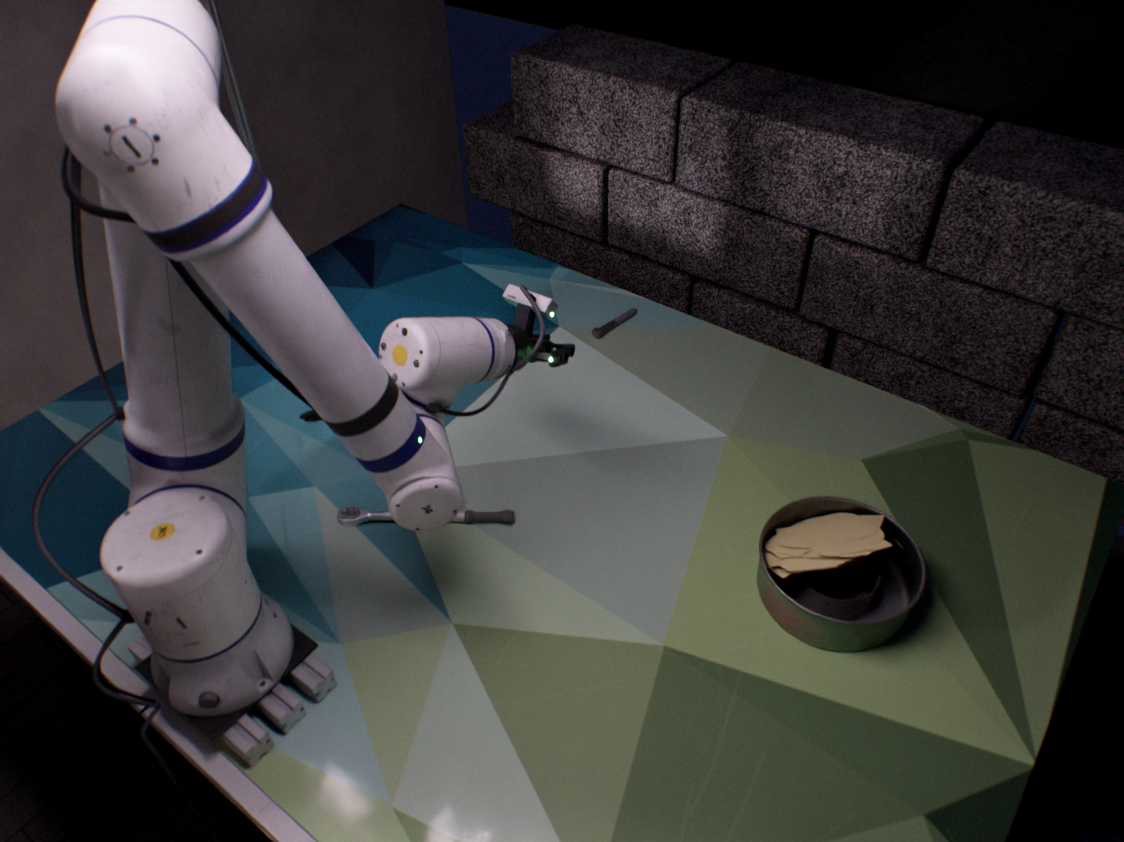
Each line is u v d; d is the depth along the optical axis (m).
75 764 1.972
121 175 0.759
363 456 1.075
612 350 1.875
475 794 1.158
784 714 1.234
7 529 1.528
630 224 2.916
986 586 1.391
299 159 2.853
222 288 0.877
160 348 1.035
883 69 2.620
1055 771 1.910
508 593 1.402
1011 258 2.179
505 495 1.564
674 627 1.347
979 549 1.448
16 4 2.013
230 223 0.815
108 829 1.861
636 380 1.797
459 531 1.503
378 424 1.040
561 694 1.266
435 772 1.182
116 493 1.588
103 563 1.051
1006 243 2.166
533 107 2.895
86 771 1.959
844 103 2.459
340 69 2.840
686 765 1.182
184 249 0.819
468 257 2.171
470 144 3.157
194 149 0.769
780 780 1.163
